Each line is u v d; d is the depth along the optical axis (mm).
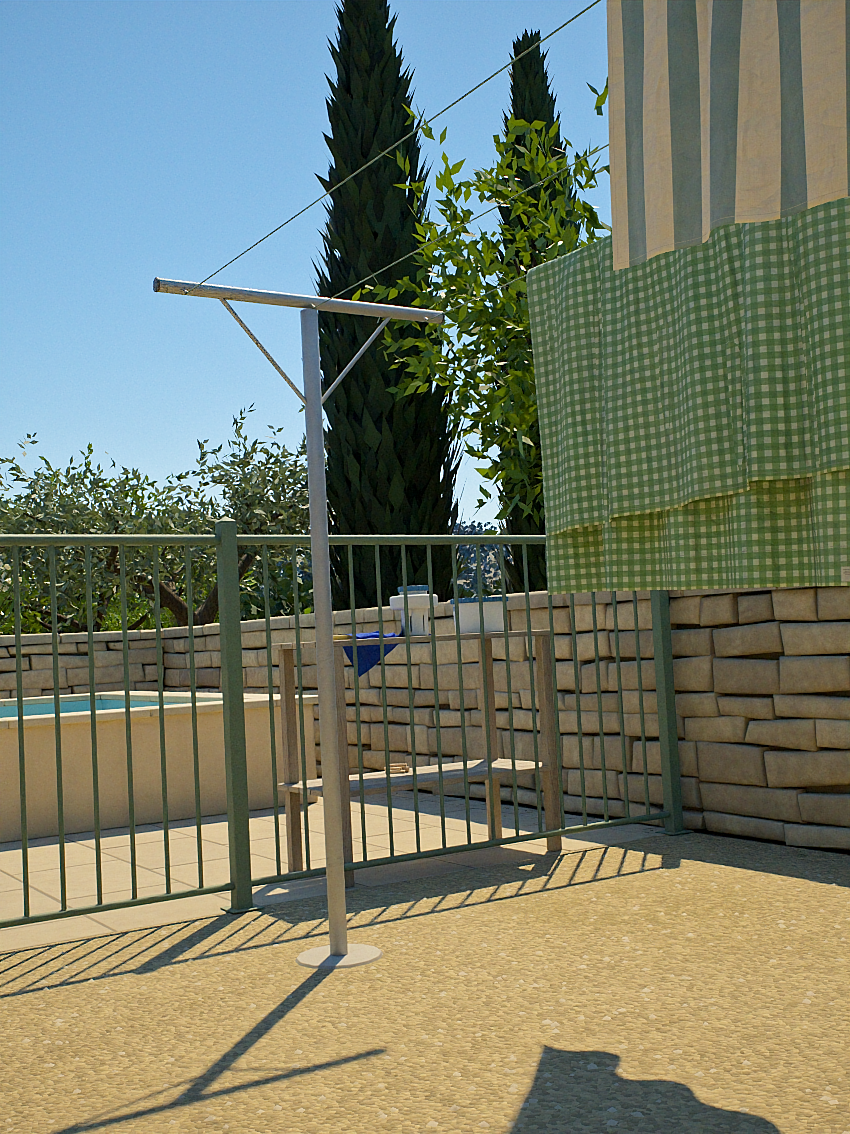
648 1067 2165
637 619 4574
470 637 4208
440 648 6035
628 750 4898
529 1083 2119
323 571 3075
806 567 2289
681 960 2846
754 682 4338
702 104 1509
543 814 5232
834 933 3016
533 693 4288
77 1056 2388
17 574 3372
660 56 1550
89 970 3037
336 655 3924
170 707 5635
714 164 1447
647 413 2562
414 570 11736
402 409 11798
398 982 2786
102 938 3373
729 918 3226
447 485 12115
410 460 11652
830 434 2157
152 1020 2596
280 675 4239
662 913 3307
